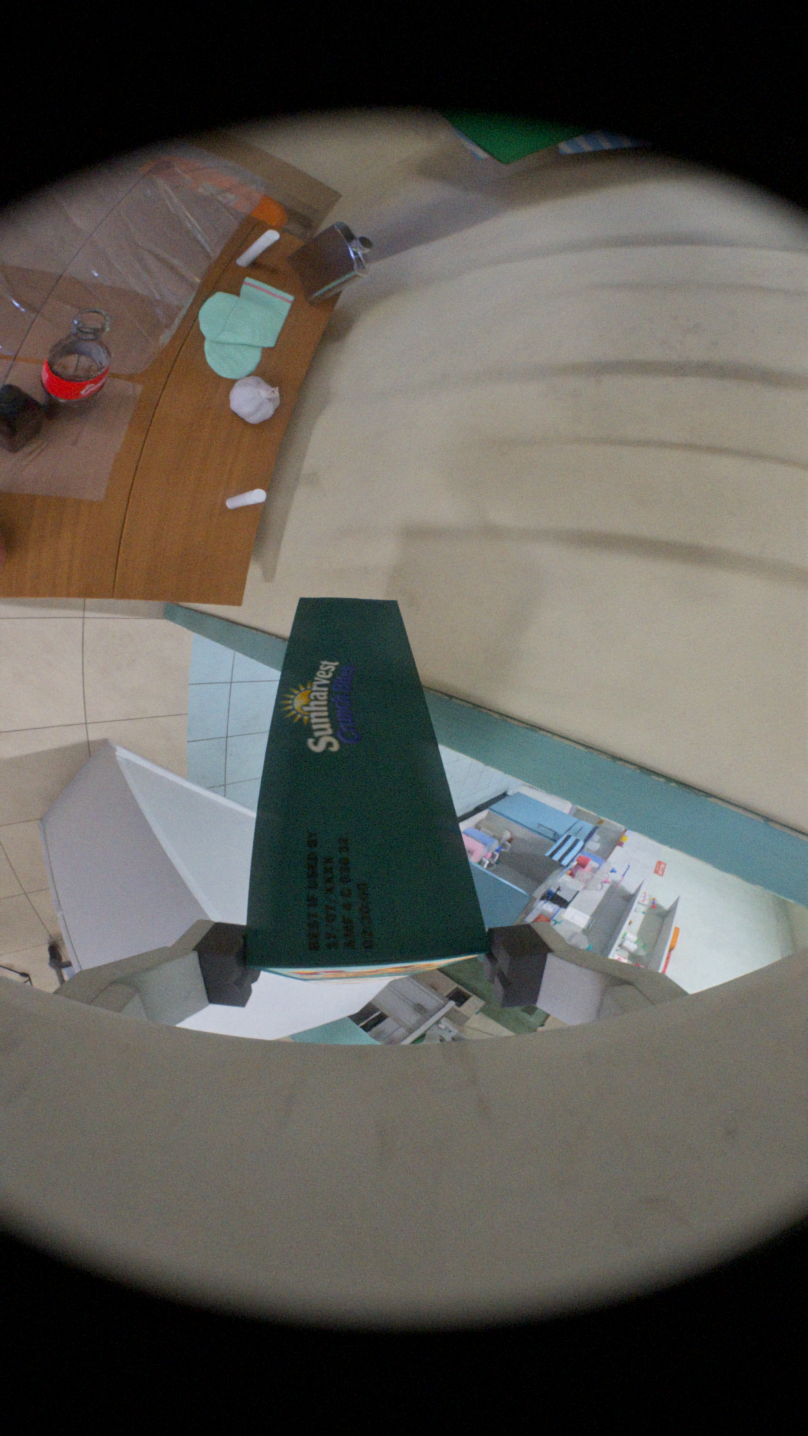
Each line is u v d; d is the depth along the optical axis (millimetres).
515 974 67
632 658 224
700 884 2714
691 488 175
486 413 253
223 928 74
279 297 230
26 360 134
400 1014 3020
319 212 319
